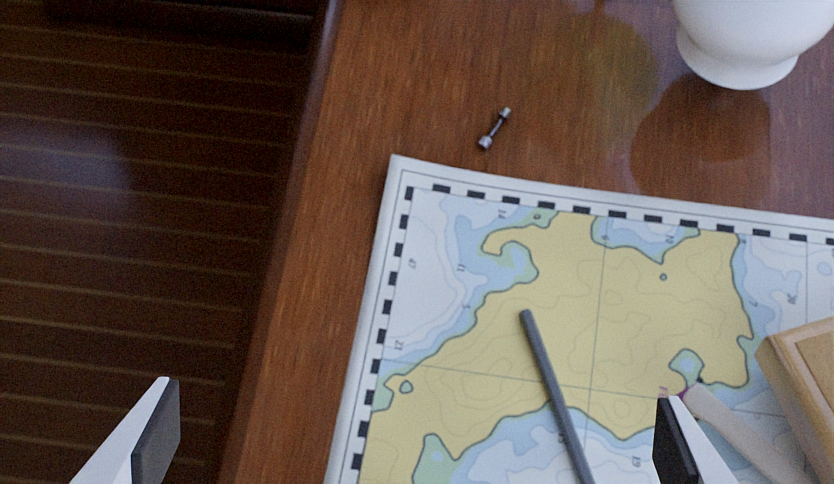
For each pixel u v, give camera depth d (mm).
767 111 785
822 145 771
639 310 715
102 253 1784
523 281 725
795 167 763
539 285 724
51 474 1616
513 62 808
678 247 736
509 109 782
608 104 790
